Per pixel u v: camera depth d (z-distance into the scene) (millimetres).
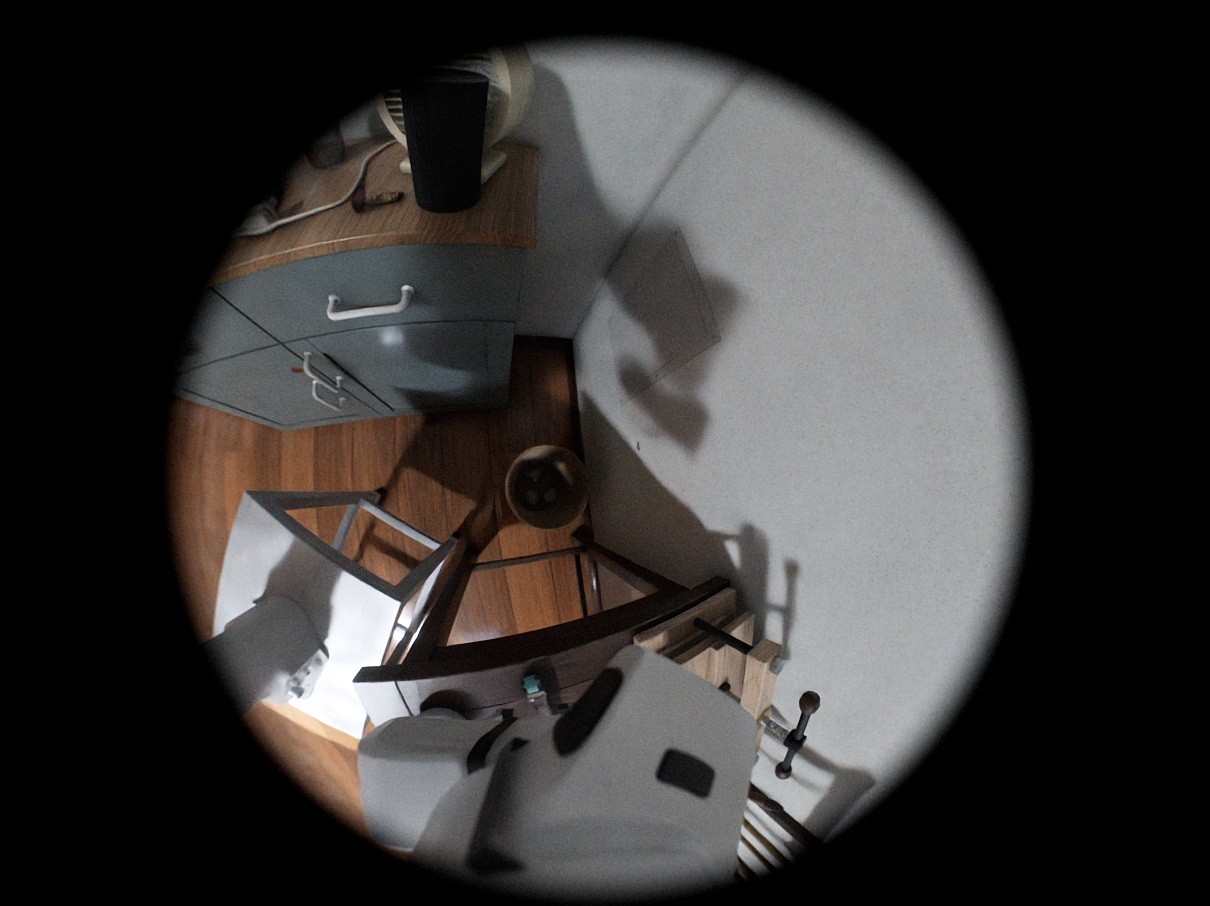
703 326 350
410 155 95
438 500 821
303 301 168
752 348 280
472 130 94
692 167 252
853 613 168
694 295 351
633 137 225
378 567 692
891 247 87
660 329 454
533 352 1016
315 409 469
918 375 106
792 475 253
